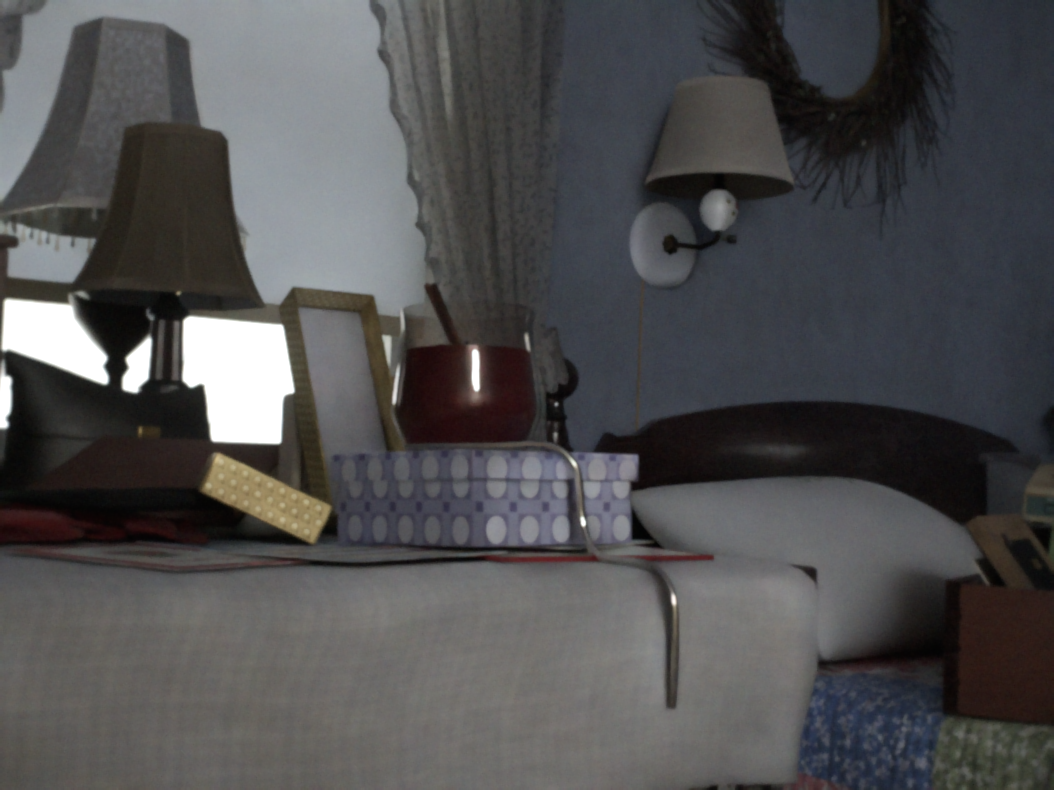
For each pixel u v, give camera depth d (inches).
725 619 31.20
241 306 58.74
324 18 82.78
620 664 29.40
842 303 107.04
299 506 32.34
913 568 80.53
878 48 110.01
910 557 81.13
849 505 83.39
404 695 26.08
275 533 38.54
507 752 27.54
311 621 24.83
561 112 90.75
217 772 23.85
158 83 62.02
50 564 26.82
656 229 94.78
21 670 21.96
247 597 24.45
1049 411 119.44
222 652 23.90
